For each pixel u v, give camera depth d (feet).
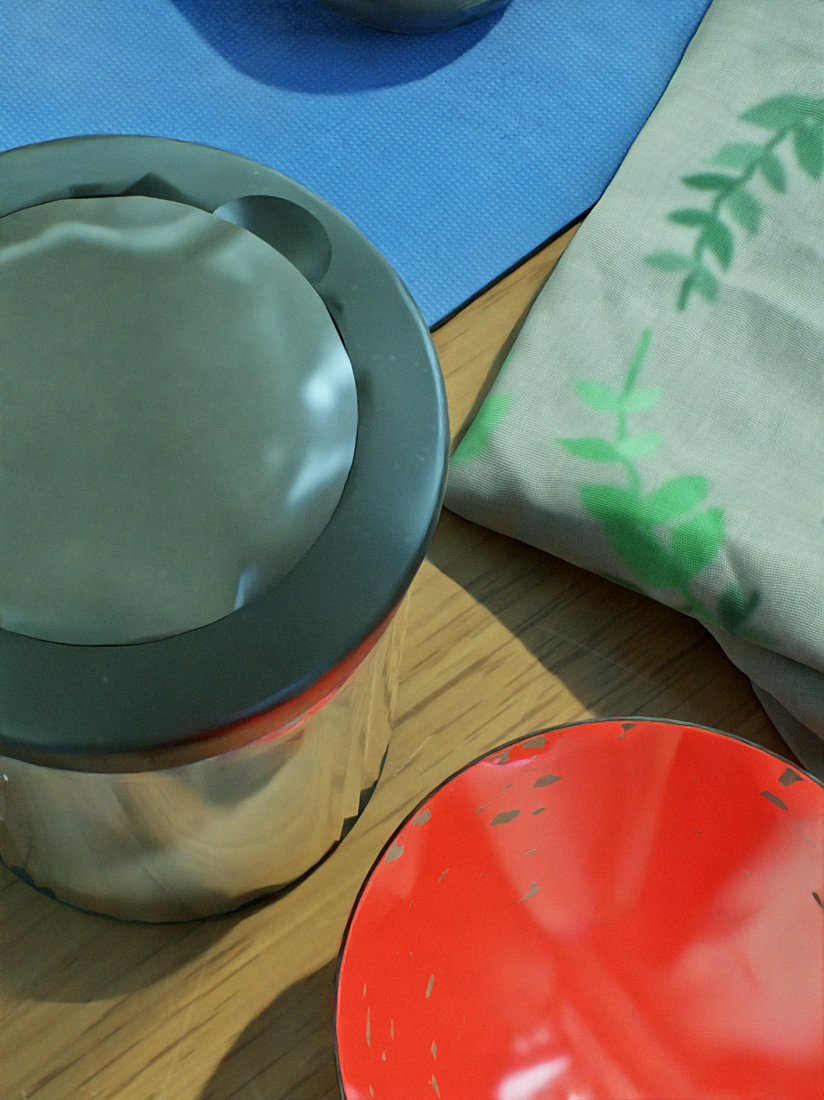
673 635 1.244
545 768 1.096
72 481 0.825
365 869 1.187
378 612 0.824
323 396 0.844
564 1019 1.123
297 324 0.854
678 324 1.271
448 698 1.224
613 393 1.255
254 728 0.828
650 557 1.179
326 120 1.339
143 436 0.833
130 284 0.856
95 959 1.163
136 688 0.803
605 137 1.344
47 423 0.833
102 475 0.826
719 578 1.161
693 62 1.341
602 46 1.367
